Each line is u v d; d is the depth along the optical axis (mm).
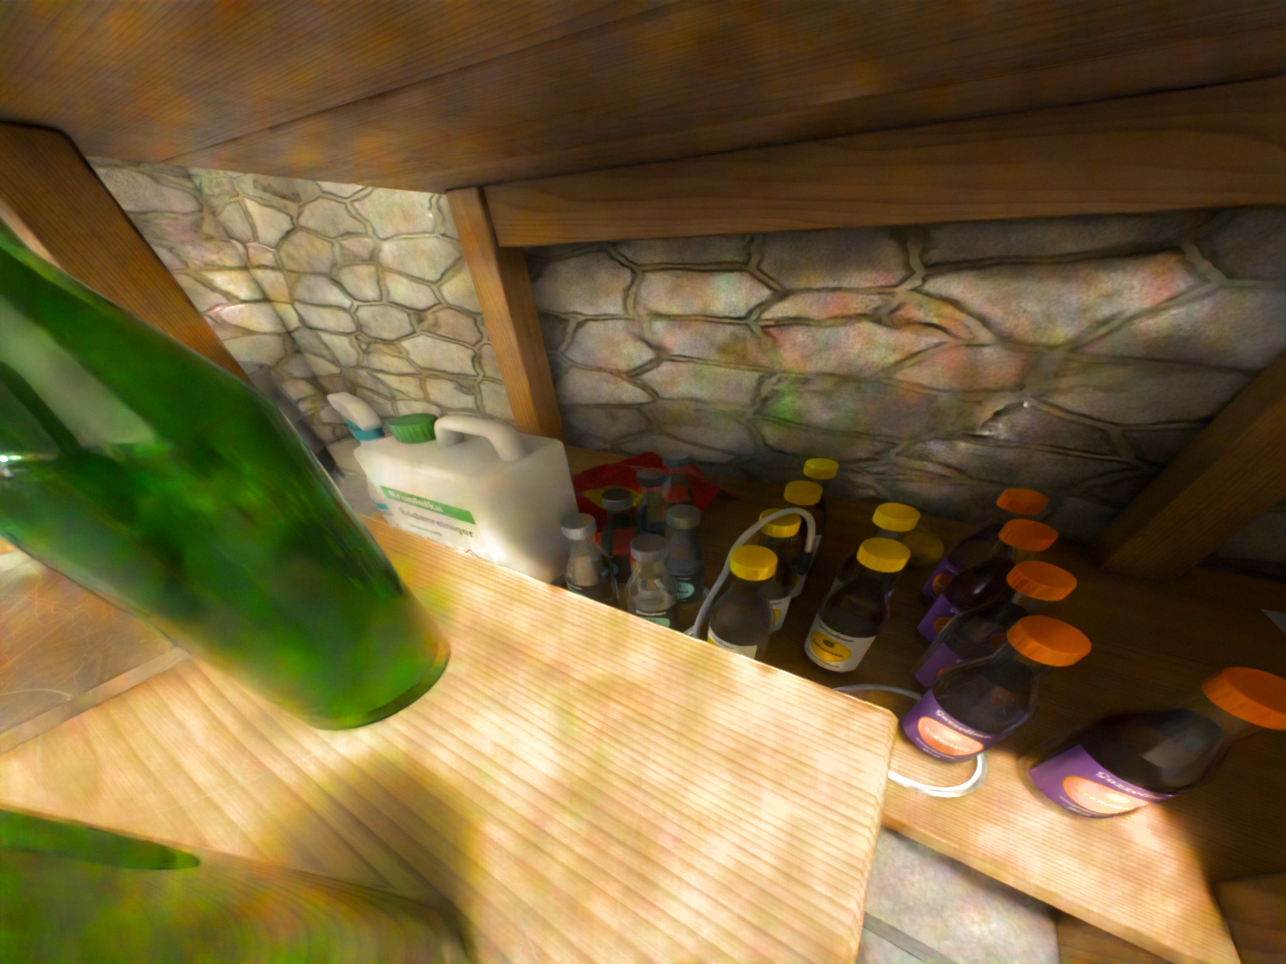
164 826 171
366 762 191
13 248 880
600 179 533
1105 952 326
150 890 153
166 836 168
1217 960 247
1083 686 404
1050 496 611
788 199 459
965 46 241
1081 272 456
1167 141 329
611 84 279
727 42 229
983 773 334
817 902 146
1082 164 355
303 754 195
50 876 157
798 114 347
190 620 269
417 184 591
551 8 195
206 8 188
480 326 912
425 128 356
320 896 150
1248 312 421
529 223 614
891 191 418
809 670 427
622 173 517
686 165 482
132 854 163
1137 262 434
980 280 497
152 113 307
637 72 262
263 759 193
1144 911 266
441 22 203
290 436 529
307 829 169
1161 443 516
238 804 177
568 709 211
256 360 1259
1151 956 293
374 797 178
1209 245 406
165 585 300
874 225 442
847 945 137
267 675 234
